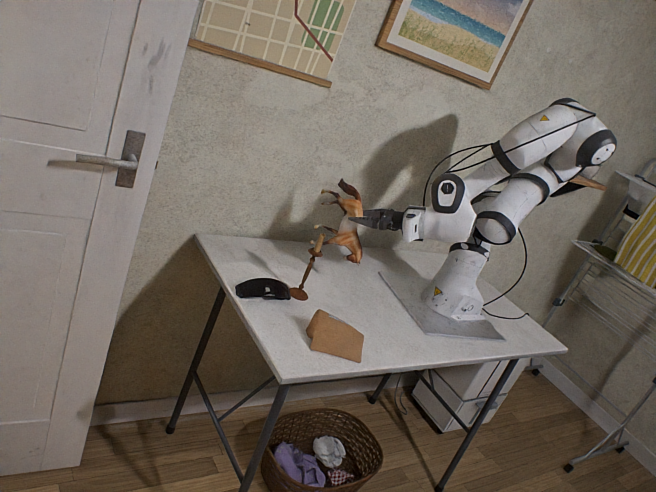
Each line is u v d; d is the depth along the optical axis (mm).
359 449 2026
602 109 2205
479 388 2273
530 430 2671
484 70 1736
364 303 1533
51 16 961
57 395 1418
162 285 1598
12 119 1026
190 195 1481
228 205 1560
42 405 1422
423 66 1634
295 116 1509
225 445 1494
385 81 1595
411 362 1345
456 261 1593
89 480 1576
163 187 1428
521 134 1333
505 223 1440
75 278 1268
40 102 1028
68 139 1094
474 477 2211
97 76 1053
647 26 2059
